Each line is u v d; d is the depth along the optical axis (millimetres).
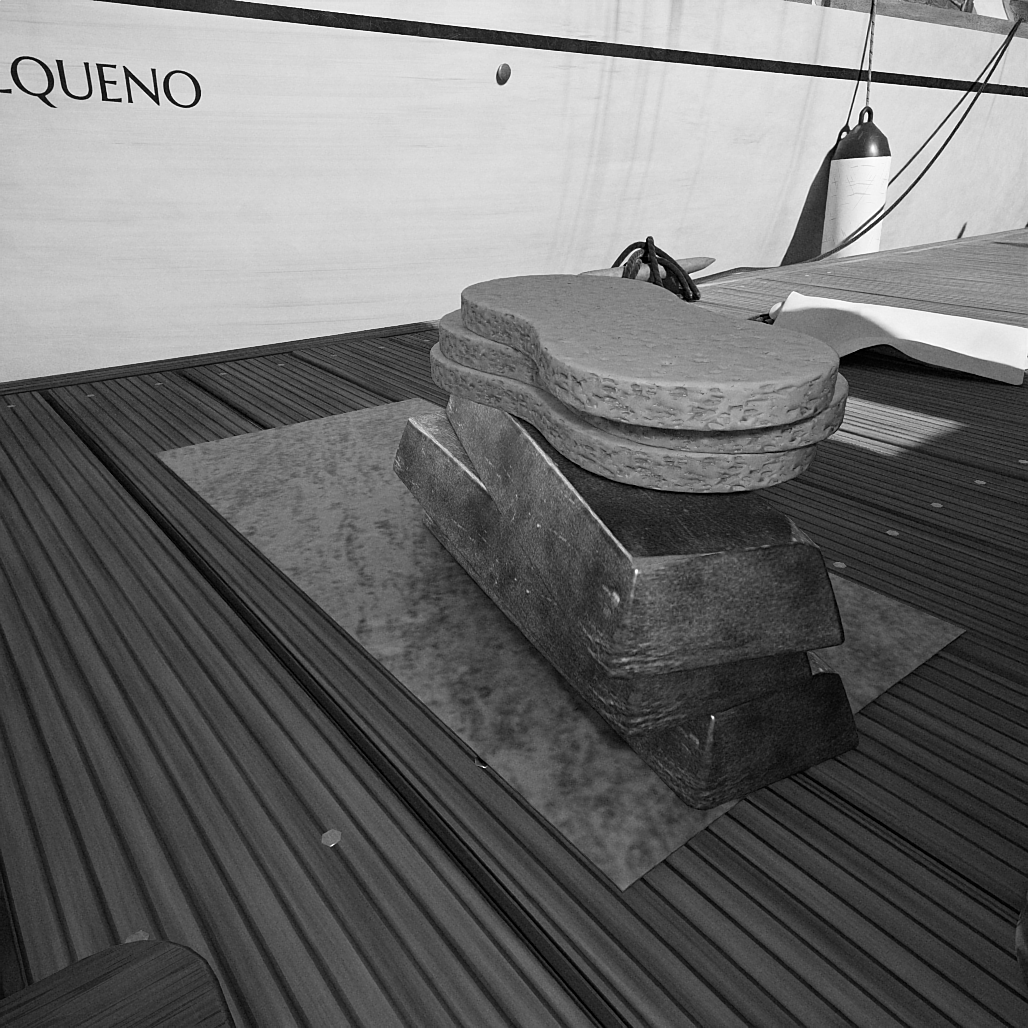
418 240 1839
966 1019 217
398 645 370
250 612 406
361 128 1652
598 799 283
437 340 956
